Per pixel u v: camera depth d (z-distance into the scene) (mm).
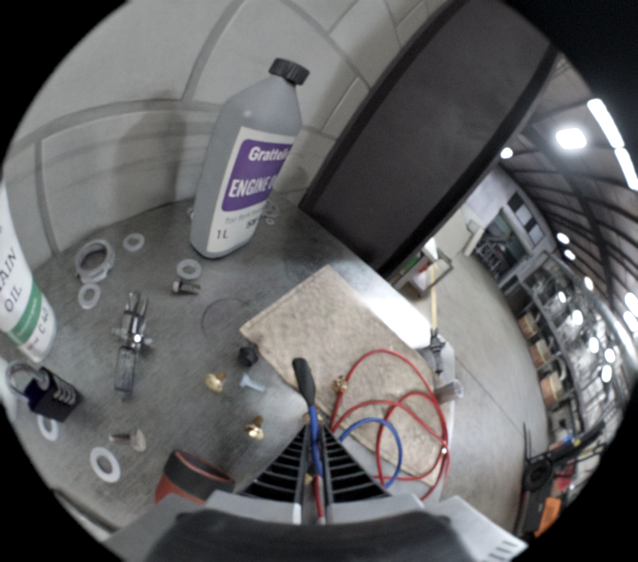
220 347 181
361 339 277
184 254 222
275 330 221
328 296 299
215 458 113
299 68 119
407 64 383
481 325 3673
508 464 1284
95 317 118
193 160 256
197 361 160
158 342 149
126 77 68
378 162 647
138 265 177
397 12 158
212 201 183
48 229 86
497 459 1294
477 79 303
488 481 1011
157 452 90
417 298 2566
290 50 192
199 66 130
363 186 715
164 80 112
